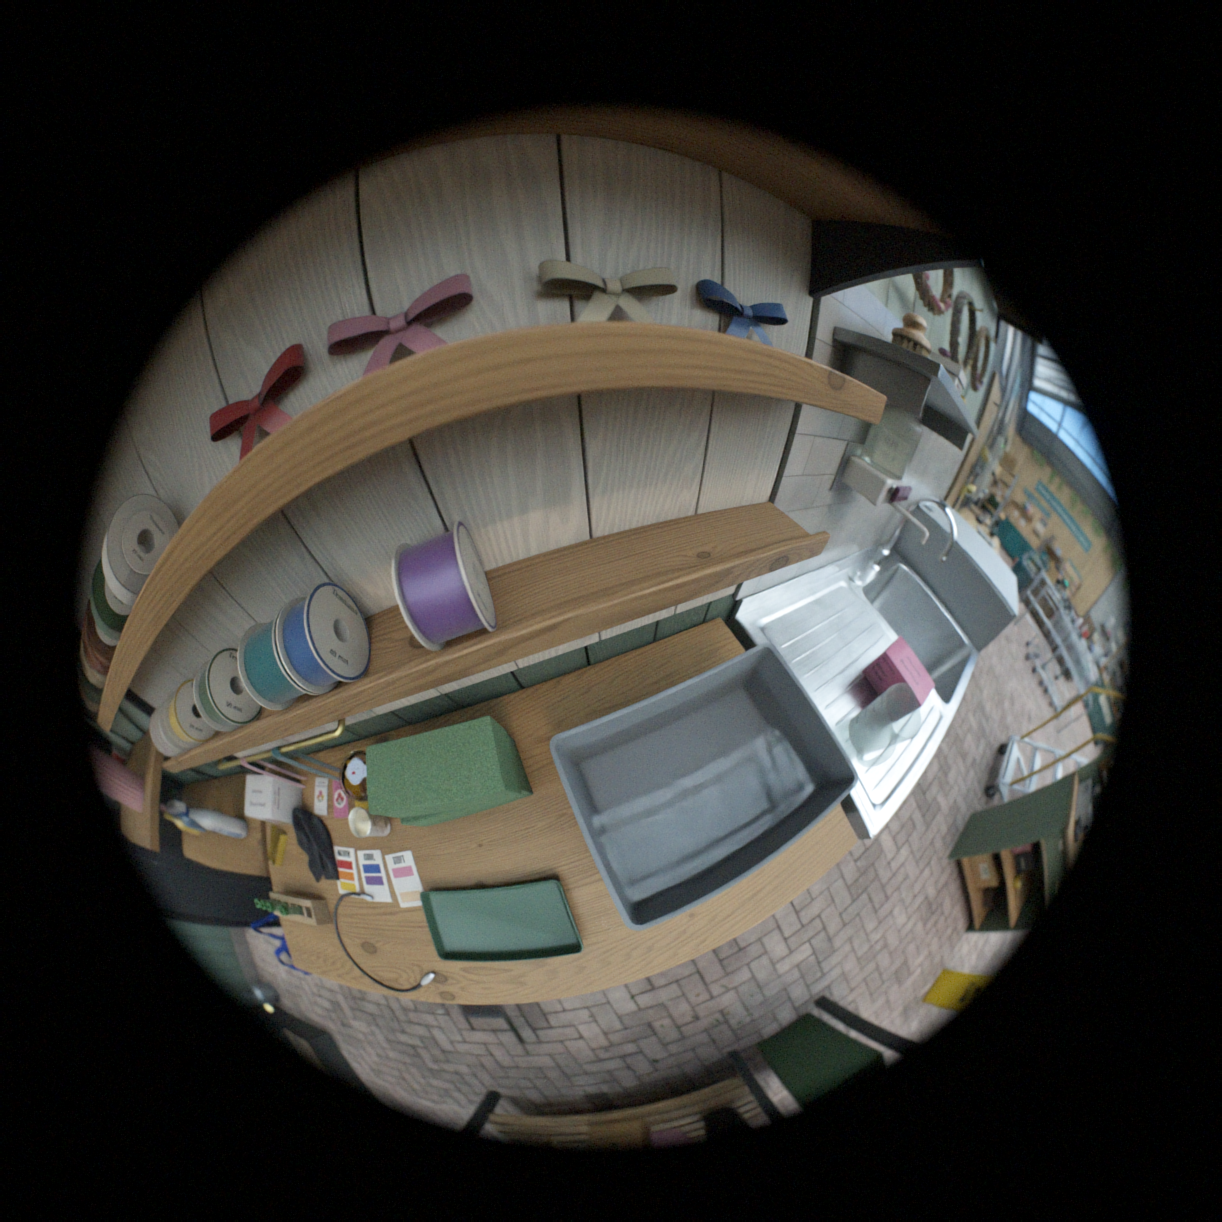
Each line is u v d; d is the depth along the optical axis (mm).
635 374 111
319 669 176
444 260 73
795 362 116
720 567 268
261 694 157
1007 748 624
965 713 1073
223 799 289
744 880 329
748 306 147
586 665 603
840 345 188
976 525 1171
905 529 758
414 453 192
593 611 246
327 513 181
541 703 551
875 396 143
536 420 210
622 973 243
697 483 325
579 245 92
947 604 641
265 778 315
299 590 212
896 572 807
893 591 855
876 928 492
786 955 585
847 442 338
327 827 357
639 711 396
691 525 347
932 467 507
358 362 107
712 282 124
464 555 201
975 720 1005
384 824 372
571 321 154
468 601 200
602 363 103
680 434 265
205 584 123
